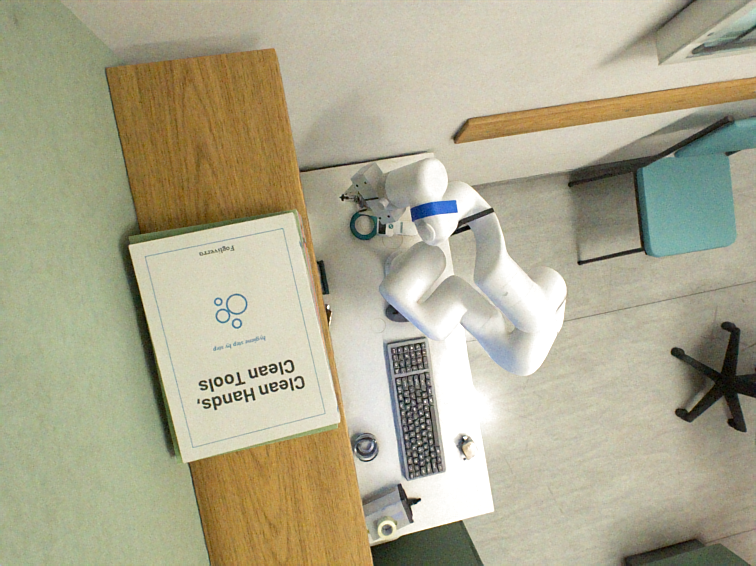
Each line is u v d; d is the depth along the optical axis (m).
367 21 0.498
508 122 0.936
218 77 0.452
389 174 0.661
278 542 0.478
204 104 0.451
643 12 0.596
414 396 1.073
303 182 1.041
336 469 0.484
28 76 0.320
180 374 0.399
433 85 0.709
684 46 0.611
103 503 0.316
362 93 0.689
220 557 0.471
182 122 0.449
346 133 0.862
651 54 0.749
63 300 0.313
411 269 0.767
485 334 0.774
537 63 0.699
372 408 1.084
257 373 0.408
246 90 0.456
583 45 0.664
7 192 0.278
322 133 0.837
